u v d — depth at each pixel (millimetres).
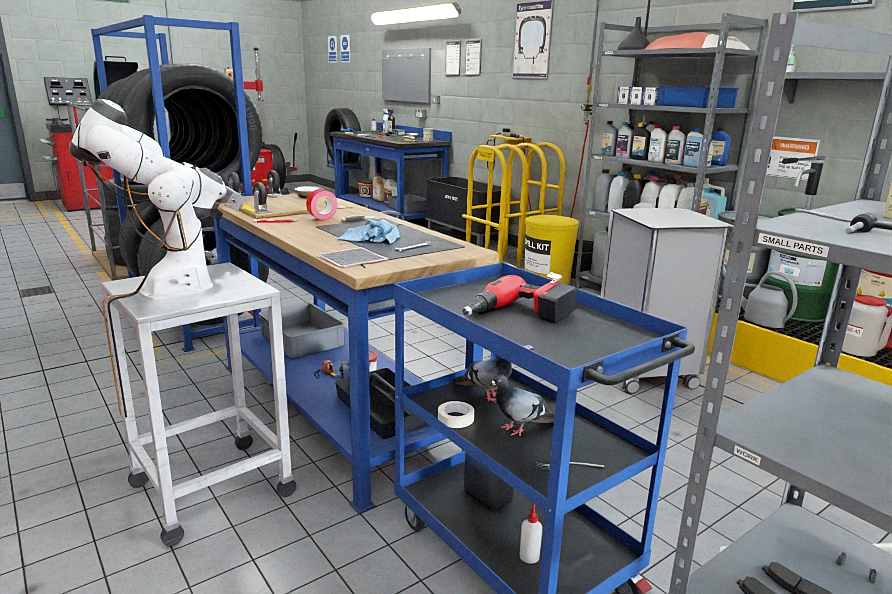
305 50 8797
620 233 3232
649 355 1541
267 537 2121
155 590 1894
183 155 4102
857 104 3505
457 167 6495
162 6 7655
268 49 8550
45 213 6798
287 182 9231
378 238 2413
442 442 2705
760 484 2484
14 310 4051
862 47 1117
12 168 7325
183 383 3158
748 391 3246
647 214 3181
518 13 5422
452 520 2014
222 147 3830
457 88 6270
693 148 3906
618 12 4629
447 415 1888
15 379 3153
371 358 2823
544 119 5403
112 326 1971
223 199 2426
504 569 1818
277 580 1942
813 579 1310
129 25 3257
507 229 5583
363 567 2002
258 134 3510
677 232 2932
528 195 5642
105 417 2829
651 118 4561
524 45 5431
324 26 8237
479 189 6194
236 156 3488
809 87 3685
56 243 5639
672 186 4065
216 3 8005
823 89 3628
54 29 7083
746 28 3913
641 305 3042
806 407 1229
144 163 1917
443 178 6390
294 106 8987
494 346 1559
